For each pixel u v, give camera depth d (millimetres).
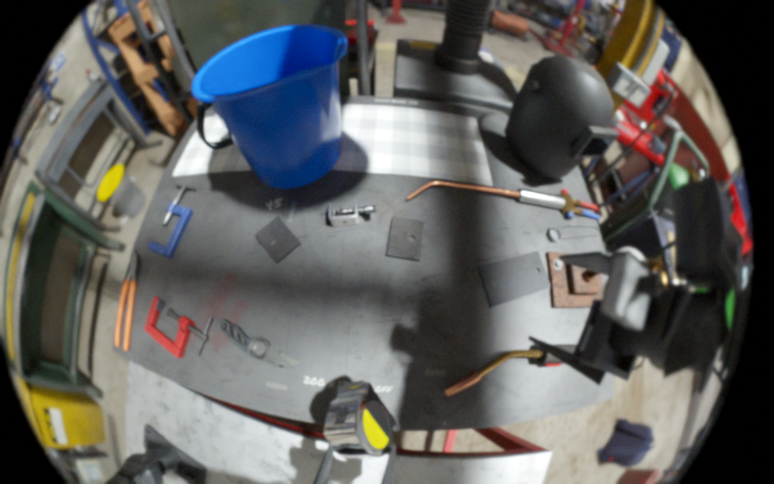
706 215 55
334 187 530
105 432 863
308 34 373
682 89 381
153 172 1677
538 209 519
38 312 594
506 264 464
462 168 551
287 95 312
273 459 355
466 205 517
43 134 508
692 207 69
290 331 427
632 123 842
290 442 371
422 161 556
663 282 77
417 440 1057
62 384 619
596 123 332
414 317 437
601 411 1017
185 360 397
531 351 372
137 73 1009
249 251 479
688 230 74
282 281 459
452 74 774
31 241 499
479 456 368
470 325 431
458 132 594
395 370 405
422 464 357
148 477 193
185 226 496
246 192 529
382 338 425
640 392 1010
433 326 431
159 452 287
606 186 1646
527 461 342
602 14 2334
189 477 301
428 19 2785
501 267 461
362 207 486
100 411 901
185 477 299
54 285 930
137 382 383
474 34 620
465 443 1040
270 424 390
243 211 512
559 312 434
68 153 799
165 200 531
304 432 404
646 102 1243
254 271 465
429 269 468
